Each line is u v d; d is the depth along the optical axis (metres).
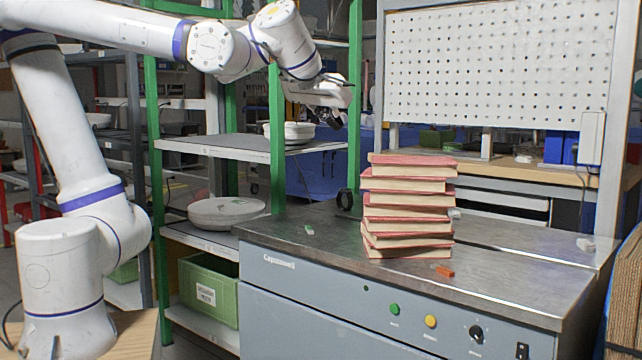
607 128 1.276
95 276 1.048
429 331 1.026
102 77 3.115
